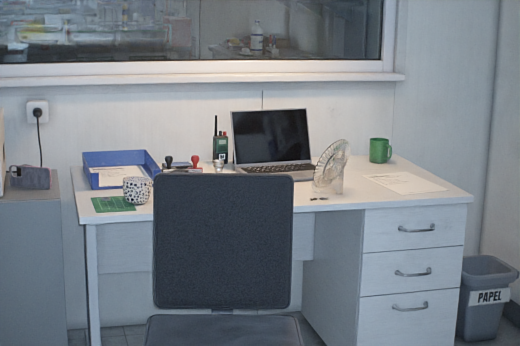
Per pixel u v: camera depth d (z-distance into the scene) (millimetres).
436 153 3737
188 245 2528
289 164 3299
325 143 3578
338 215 3150
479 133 3774
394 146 3671
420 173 3285
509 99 3612
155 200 2509
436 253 3013
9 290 2849
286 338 2395
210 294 2560
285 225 2540
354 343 3036
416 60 3598
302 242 3431
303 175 3136
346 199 2886
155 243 2531
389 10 3534
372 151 3429
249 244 2544
